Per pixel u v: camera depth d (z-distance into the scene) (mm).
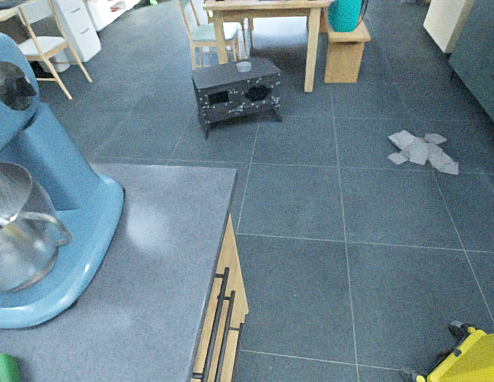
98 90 3003
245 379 1182
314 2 2113
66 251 523
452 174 1878
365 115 2388
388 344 1234
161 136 2371
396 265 1477
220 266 735
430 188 1810
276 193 1866
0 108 402
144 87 2977
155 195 653
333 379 1161
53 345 448
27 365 431
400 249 1537
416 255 1507
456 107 2386
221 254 741
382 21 3828
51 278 487
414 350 1211
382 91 2627
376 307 1342
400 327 1276
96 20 3943
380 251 1537
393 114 2374
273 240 1629
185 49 3594
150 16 4634
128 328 458
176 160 2153
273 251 1581
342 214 1719
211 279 514
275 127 2352
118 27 4364
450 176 1868
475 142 2076
